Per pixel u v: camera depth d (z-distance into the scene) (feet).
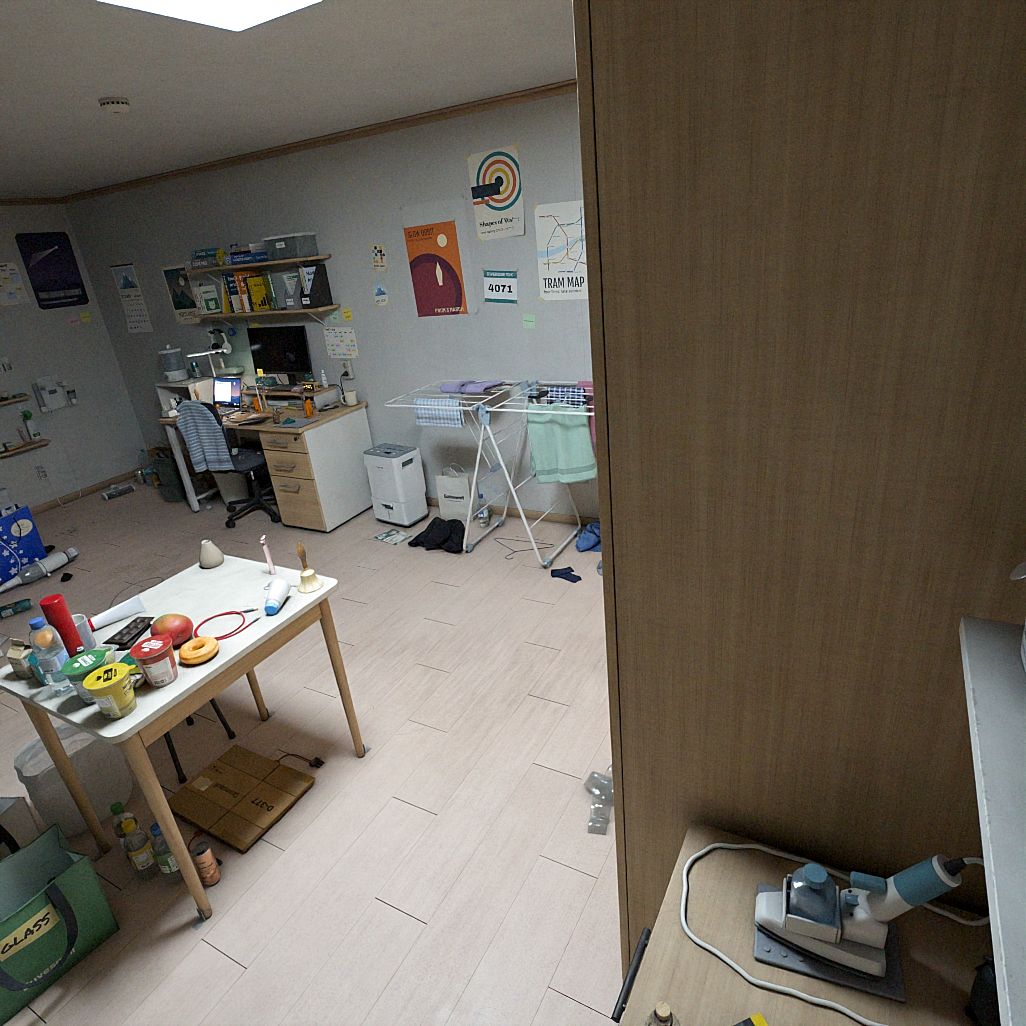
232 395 14.998
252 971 5.542
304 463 13.267
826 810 3.012
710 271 2.326
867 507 2.390
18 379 16.408
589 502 12.754
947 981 2.545
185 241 15.250
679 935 2.824
